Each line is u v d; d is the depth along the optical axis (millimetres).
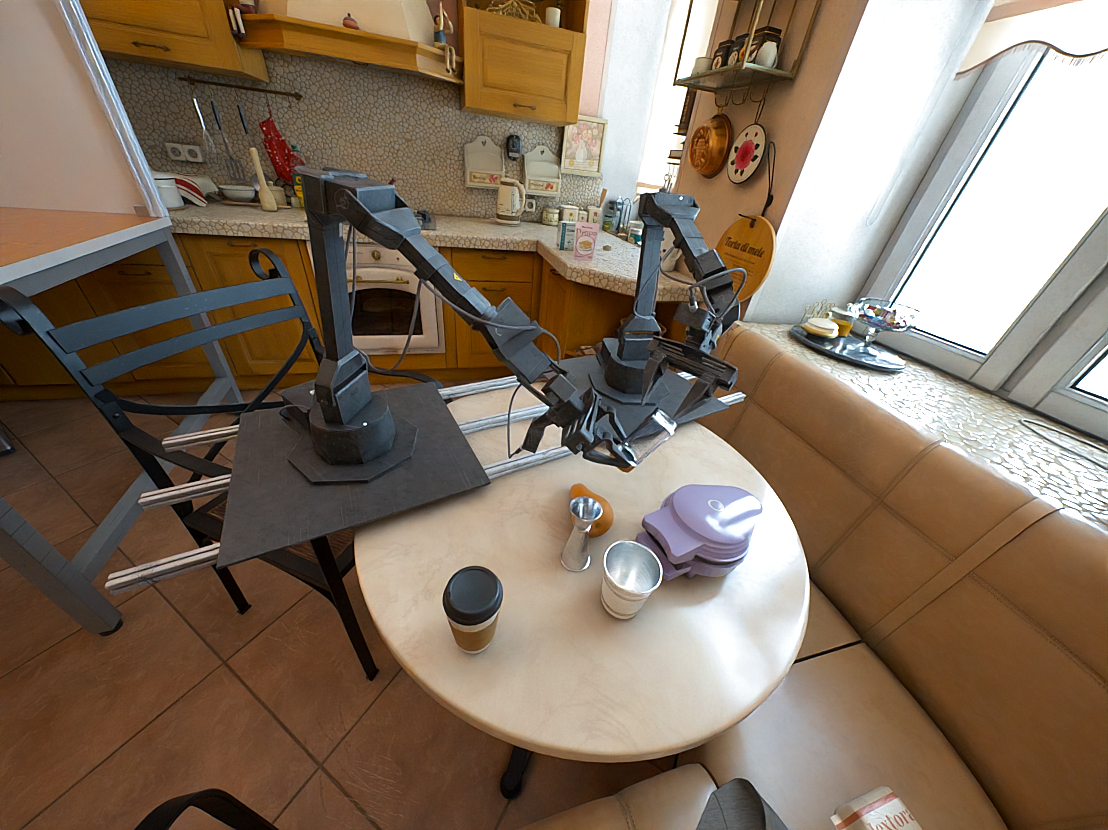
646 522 555
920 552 740
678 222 725
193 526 890
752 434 1121
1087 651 550
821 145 1050
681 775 607
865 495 838
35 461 1547
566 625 493
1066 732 559
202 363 1938
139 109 1781
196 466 728
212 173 1971
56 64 1194
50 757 853
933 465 726
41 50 1171
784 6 1099
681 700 435
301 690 1002
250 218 1681
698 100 1469
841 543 883
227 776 856
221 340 1897
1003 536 637
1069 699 560
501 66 1789
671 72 2106
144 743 888
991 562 651
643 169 2451
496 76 1804
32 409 1805
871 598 816
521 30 1737
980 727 648
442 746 937
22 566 874
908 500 760
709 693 444
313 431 626
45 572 900
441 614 488
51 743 872
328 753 906
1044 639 592
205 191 1842
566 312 1775
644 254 851
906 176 1124
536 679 438
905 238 1168
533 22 1732
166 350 830
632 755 394
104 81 1218
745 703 439
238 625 1117
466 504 645
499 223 2259
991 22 913
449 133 2141
